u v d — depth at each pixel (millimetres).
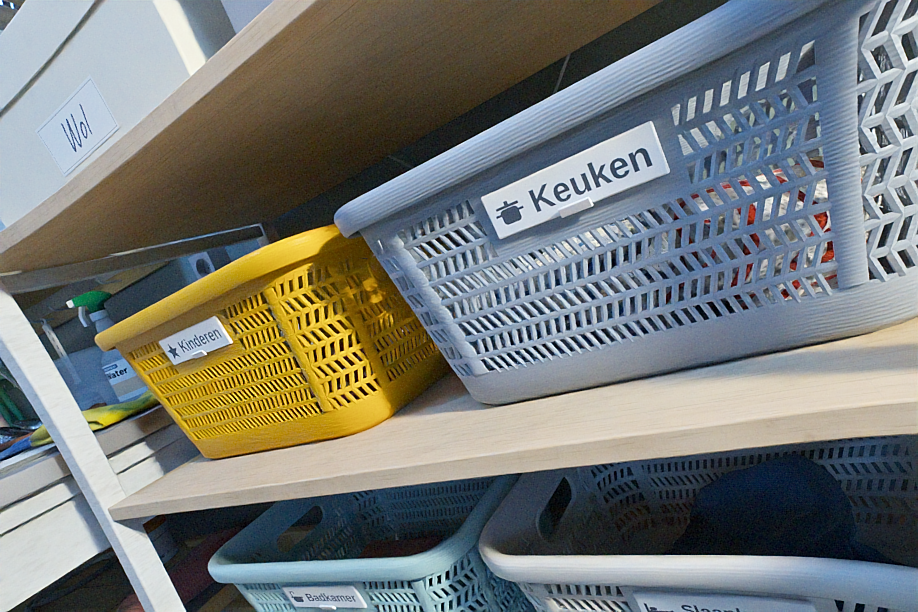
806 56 500
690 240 425
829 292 319
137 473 829
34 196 603
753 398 305
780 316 336
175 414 680
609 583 416
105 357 1451
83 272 730
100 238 656
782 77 510
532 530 565
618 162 329
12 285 671
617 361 393
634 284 363
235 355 570
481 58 554
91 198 509
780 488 524
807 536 480
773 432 283
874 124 281
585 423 360
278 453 608
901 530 568
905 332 314
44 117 544
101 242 676
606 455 333
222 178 608
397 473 423
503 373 438
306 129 555
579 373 410
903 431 257
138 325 601
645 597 419
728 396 319
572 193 348
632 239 350
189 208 679
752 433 288
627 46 658
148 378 670
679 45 285
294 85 434
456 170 363
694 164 559
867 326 321
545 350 413
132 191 532
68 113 525
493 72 620
